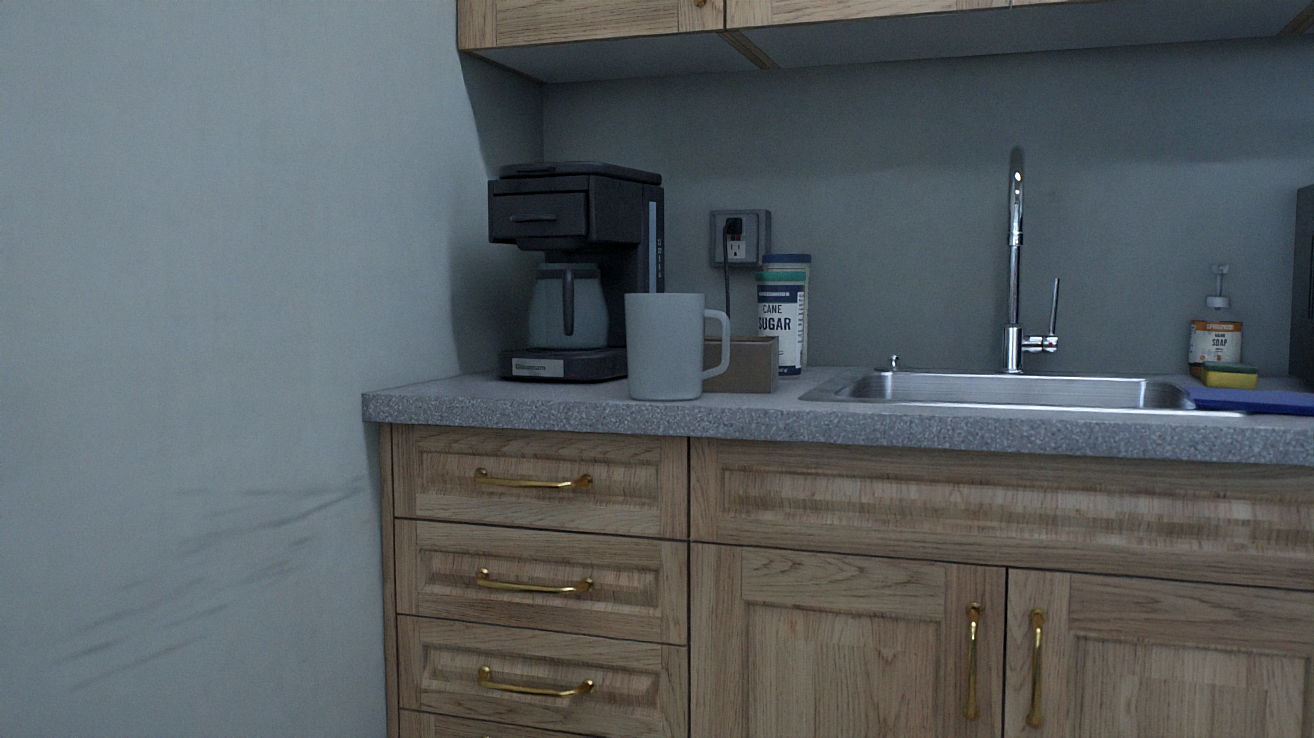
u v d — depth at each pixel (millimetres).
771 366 1470
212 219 1202
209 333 1202
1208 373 1493
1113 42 1666
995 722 1282
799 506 1344
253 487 1279
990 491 1269
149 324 1118
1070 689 1254
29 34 975
